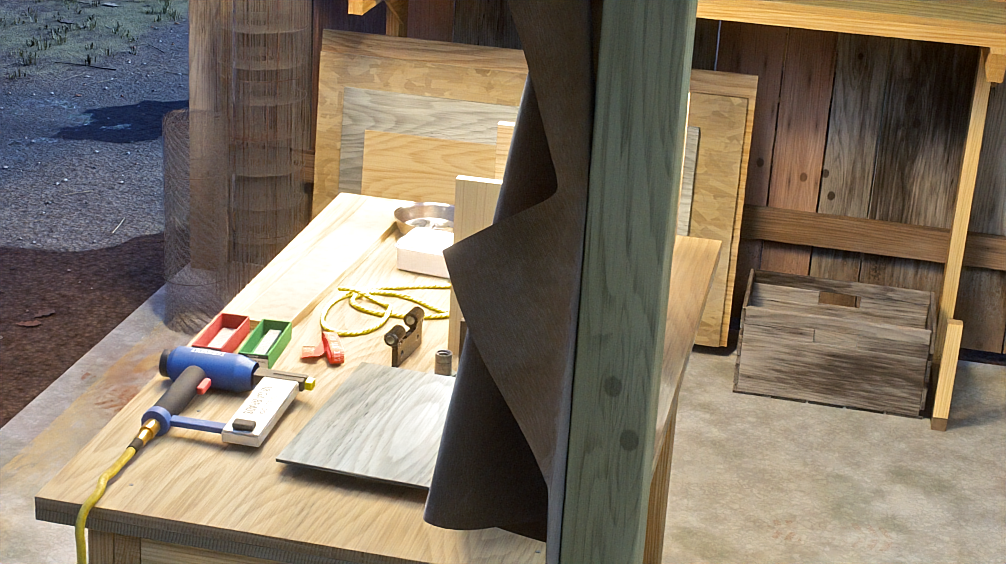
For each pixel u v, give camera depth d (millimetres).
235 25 4762
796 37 4722
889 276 4892
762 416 4515
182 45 7815
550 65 1780
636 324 1890
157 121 6696
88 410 4339
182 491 2346
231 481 2379
